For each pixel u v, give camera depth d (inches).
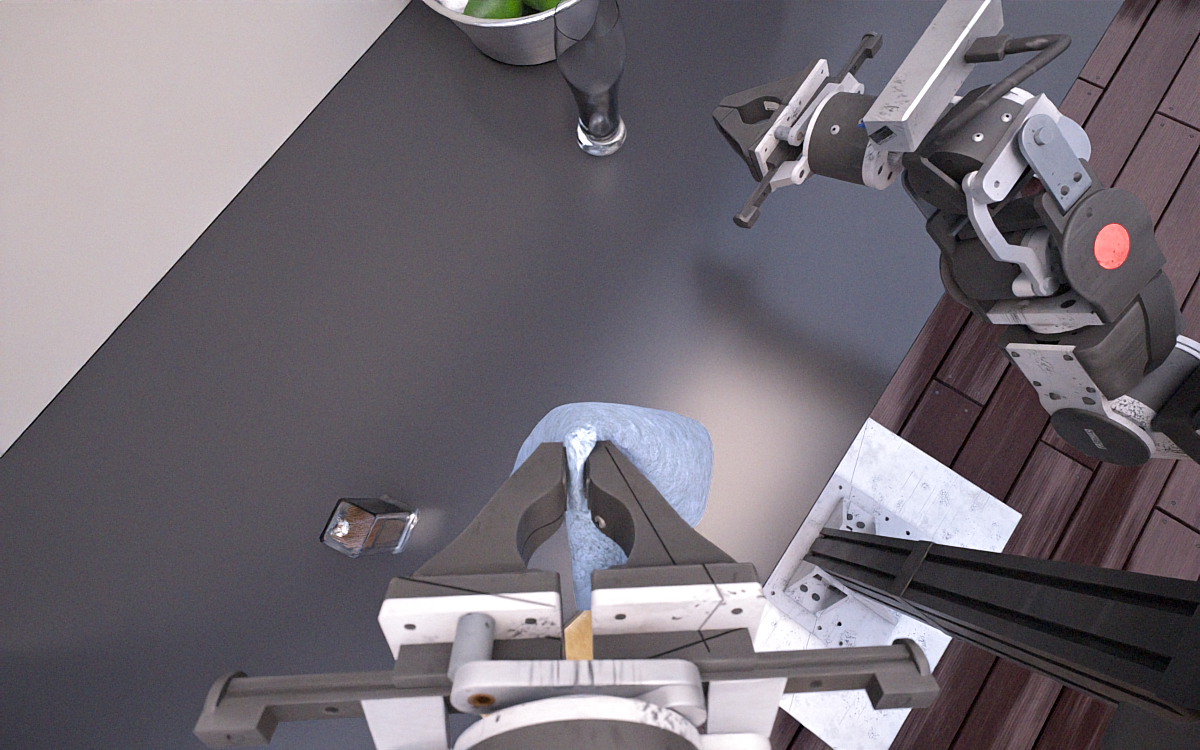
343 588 20.49
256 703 4.93
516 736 3.97
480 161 24.53
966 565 17.61
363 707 4.92
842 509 30.87
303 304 23.52
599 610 5.02
